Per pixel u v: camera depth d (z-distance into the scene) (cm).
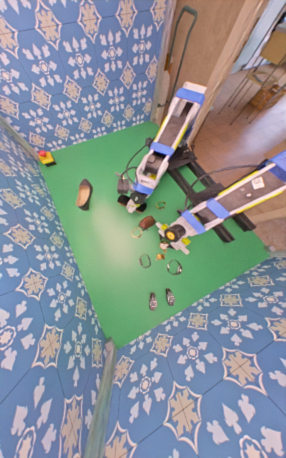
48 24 39.1
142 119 83.5
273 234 134.3
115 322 47.6
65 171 71.1
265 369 22.8
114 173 71.0
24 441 16.1
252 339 28.4
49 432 18.8
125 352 42.1
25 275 28.3
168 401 24.8
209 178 65.7
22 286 26.4
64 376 25.1
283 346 24.7
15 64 43.0
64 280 40.6
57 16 38.6
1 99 48.8
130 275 53.2
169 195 66.5
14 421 16.2
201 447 18.2
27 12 36.1
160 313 48.7
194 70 94.3
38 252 35.9
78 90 56.3
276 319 30.1
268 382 21.2
